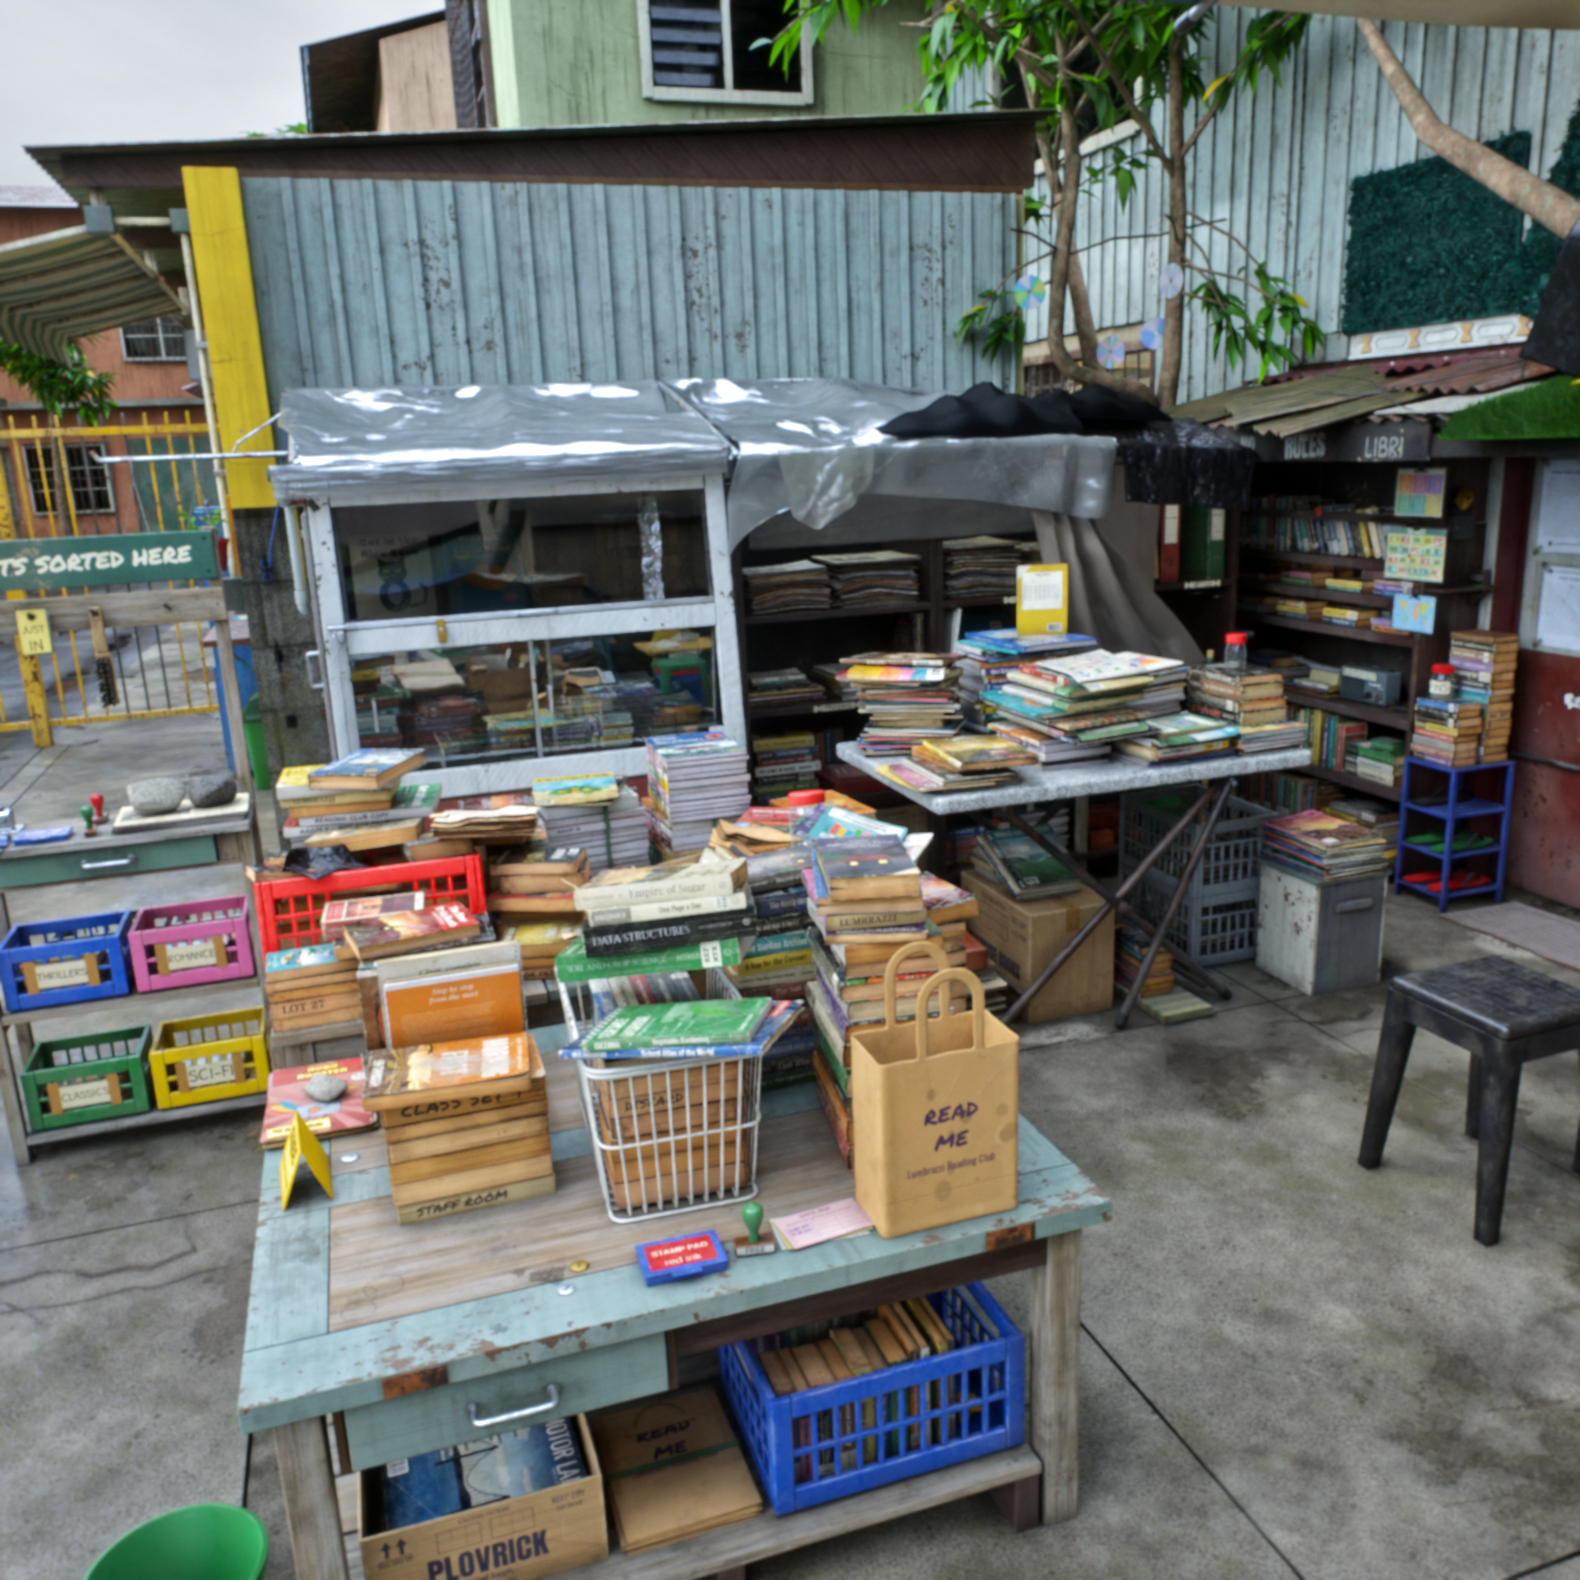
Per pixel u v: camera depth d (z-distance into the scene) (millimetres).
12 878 3018
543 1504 1787
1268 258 5279
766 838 2761
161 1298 2651
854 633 4817
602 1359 1675
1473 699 4388
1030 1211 1845
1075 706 3478
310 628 4328
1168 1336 2418
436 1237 1841
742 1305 1706
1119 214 6211
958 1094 1778
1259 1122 3151
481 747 3759
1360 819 4868
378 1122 2170
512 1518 1776
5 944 3125
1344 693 4912
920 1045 1740
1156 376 6081
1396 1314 2452
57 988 3197
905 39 7764
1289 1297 2513
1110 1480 2090
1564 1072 3331
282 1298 1720
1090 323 5600
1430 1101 3216
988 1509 2043
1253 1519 2005
